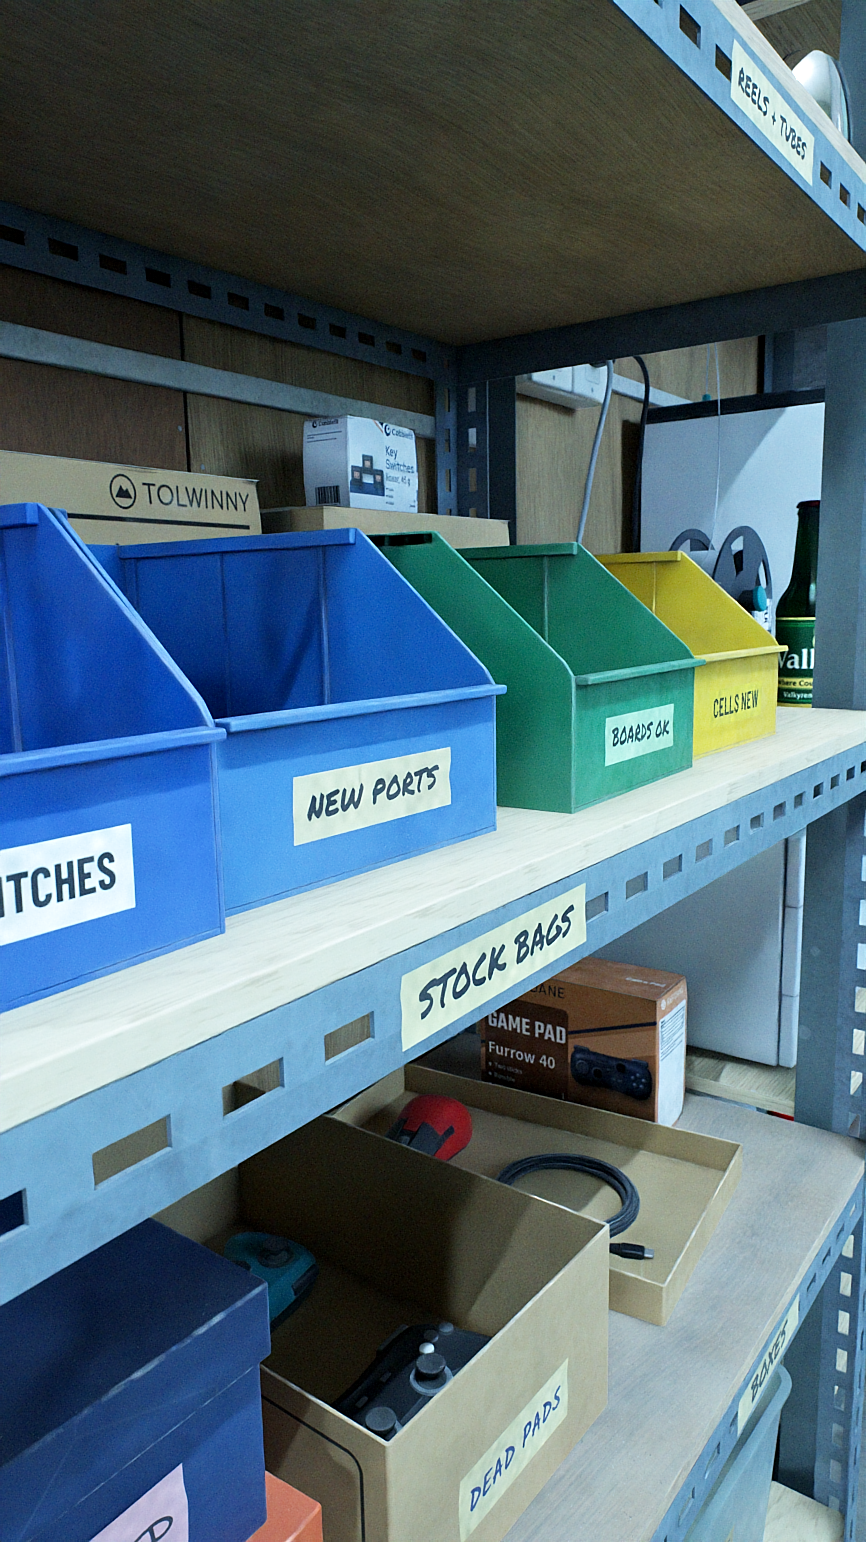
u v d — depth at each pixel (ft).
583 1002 2.961
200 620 1.693
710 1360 2.098
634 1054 2.895
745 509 4.137
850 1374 3.060
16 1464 1.014
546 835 1.363
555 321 3.051
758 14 2.833
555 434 3.973
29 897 0.804
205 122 1.755
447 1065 3.456
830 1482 3.148
